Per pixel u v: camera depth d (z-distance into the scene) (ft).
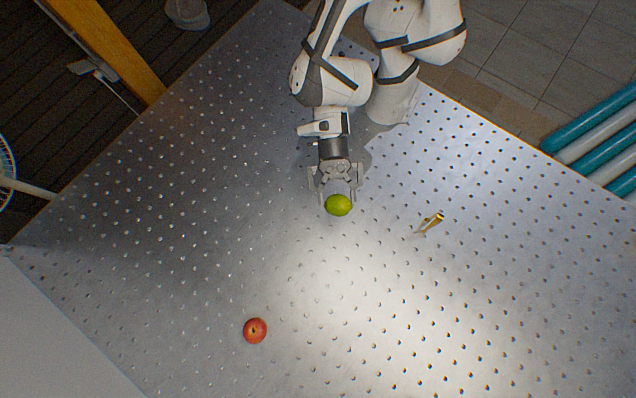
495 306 2.770
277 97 3.435
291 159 3.215
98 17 3.946
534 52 7.035
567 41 7.111
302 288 2.877
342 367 2.646
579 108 6.601
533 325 2.720
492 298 2.790
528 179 3.114
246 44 3.652
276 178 3.156
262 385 2.615
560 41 7.114
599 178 5.757
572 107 6.610
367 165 3.183
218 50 3.633
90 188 3.153
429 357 2.659
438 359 2.653
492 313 2.754
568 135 6.021
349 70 1.884
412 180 3.129
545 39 7.136
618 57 6.963
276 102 3.416
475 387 2.588
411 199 3.071
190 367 2.663
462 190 3.090
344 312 2.774
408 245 2.939
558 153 6.021
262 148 3.256
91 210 3.085
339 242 2.957
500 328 2.717
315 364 2.656
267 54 3.606
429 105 3.378
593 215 2.998
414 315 2.758
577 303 2.779
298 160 3.210
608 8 7.372
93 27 3.964
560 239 2.935
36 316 2.534
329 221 3.018
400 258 2.905
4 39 7.383
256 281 2.863
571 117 6.541
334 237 2.972
